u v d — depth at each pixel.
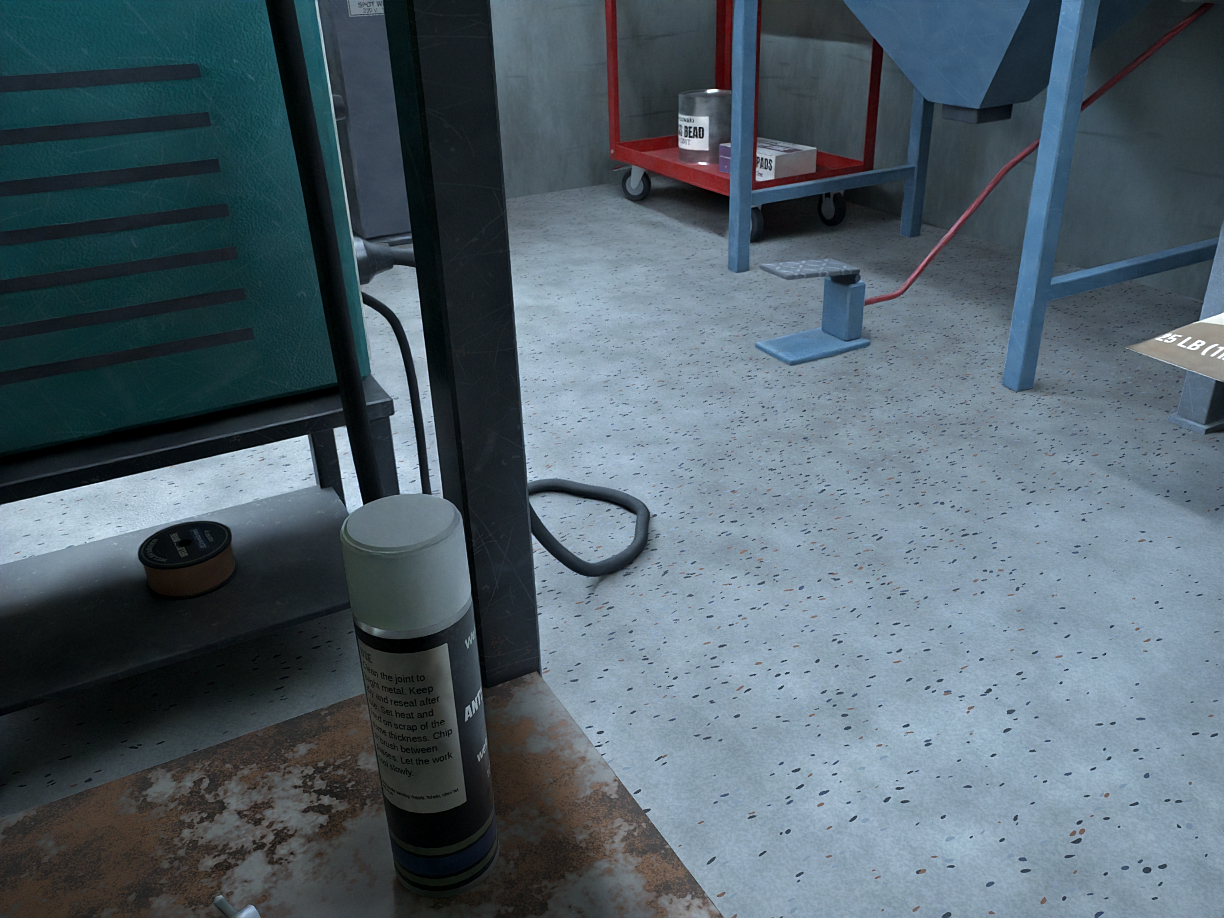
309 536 1.300
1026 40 1.916
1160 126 2.257
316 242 0.762
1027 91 2.099
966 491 1.551
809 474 1.615
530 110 3.304
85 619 1.157
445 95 0.609
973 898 0.910
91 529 1.536
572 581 1.369
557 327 2.258
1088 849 0.954
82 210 0.904
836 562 1.390
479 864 0.630
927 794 1.018
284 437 1.038
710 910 0.612
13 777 1.083
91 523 1.552
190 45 0.896
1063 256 2.548
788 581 1.353
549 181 3.428
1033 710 1.120
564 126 3.380
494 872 0.642
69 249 0.911
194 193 0.941
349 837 0.671
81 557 1.274
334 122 0.986
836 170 2.793
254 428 1.021
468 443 0.706
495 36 3.163
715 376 1.982
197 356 0.997
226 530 1.231
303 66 0.720
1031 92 2.110
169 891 0.639
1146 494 1.527
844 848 0.962
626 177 3.267
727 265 2.632
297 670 1.222
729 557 1.409
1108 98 2.348
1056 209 1.730
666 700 1.152
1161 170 2.278
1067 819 0.986
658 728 1.112
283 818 0.687
